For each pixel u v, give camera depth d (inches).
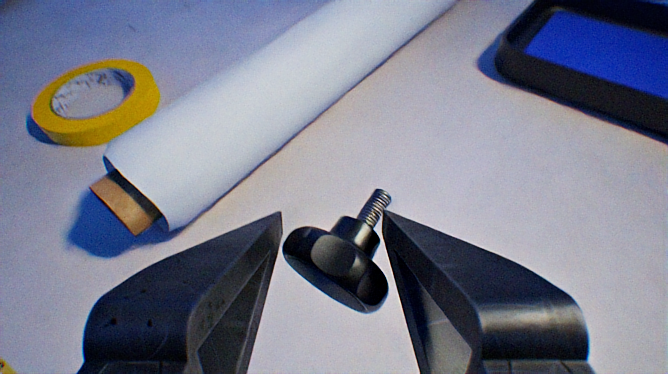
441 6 16.67
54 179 13.46
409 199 12.17
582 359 2.73
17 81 17.22
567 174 12.47
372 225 5.70
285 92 11.84
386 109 14.84
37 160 14.08
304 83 12.23
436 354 4.05
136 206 10.03
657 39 16.15
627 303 9.83
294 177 12.97
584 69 15.16
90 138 14.11
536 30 17.36
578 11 17.93
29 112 15.82
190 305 2.86
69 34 19.53
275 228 5.31
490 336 2.70
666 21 16.21
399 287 4.93
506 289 3.00
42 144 14.59
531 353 2.72
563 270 10.46
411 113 14.63
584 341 2.71
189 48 18.18
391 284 10.46
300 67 12.18
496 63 15.67
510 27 15.40
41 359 9.70
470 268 3.43
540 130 13.74
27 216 12.51
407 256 4.47
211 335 4.25
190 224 12.00
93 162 13.87
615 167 12.55
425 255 3.82
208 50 17.99
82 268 11.24
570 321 2.73
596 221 11.35
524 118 14.16
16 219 12.46
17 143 14.70
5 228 12.26
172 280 3.24
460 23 18.34
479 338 2.74
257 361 9.41
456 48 17.10
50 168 13.79
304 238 5.05
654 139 13.21
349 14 13.50
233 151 10.97
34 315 10.43
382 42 14.31
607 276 10.30
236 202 12.44
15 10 21.44
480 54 16.73
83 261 11.38
